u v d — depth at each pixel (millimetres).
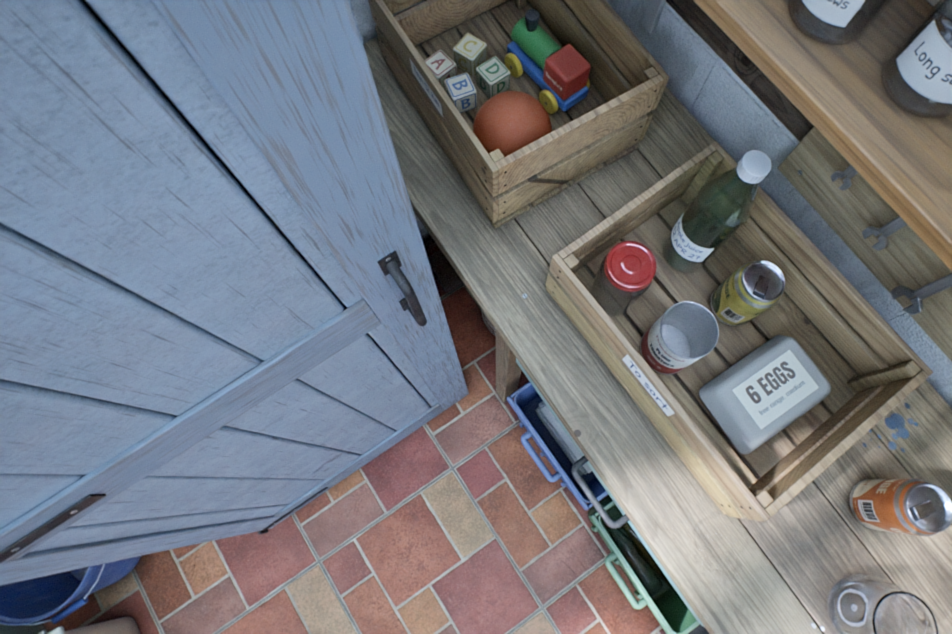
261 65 294
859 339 752
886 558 741
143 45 256
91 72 251
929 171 427
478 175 795
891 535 749
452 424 1659
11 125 249
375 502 1599
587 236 726
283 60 299
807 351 810
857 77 450
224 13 258
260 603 1527
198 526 1049
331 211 445
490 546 1567
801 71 451
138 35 251
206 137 322
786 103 782
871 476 770
